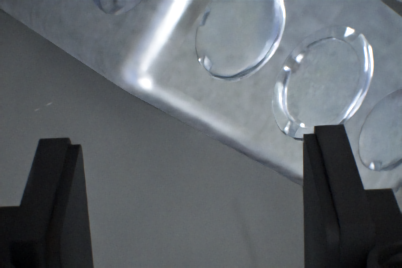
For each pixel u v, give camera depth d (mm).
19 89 328
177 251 386
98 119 348
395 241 163
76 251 185
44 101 334
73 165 189
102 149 353
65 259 171
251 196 399
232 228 399
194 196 383
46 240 167
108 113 350
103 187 358
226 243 399
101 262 367
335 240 166
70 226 179
